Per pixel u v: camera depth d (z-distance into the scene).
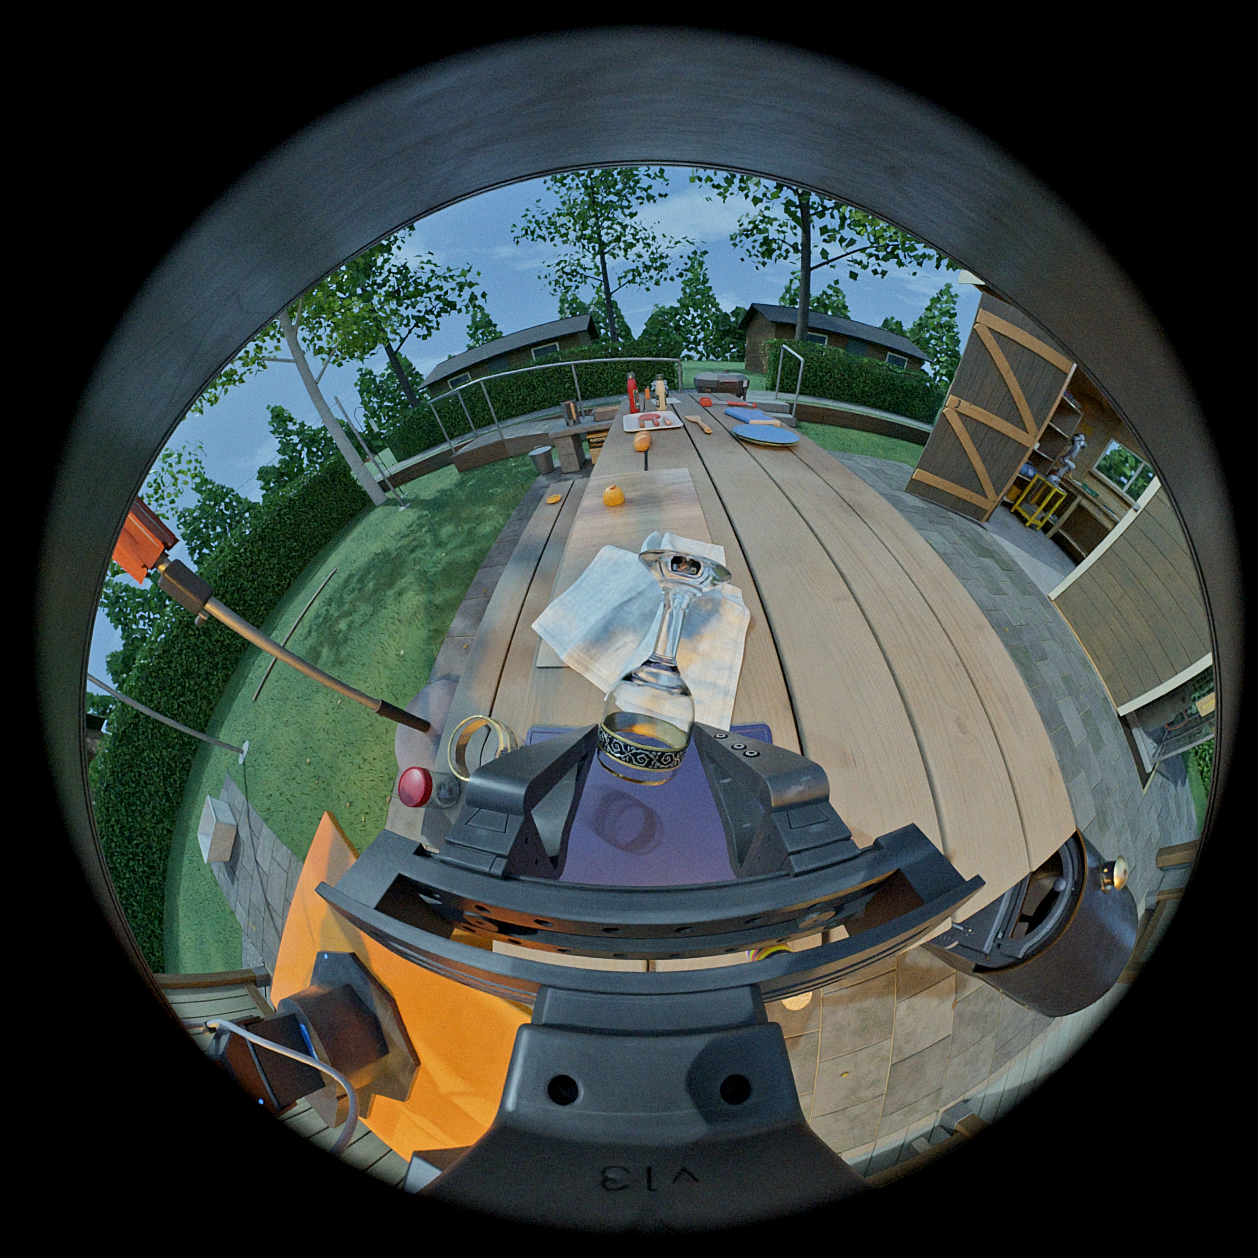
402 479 4.147
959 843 0.118
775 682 0.253
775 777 0.061
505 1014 0.096
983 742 0.162
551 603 0.345
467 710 0.589
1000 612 0.969
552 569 0.858
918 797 0.158
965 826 0.125
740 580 0.338
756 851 0.061
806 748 0.214
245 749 0.912
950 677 0.214
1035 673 0.692
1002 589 1.065
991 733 0.163
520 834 0.054
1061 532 1.152
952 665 0.222
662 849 0.178
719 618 0.285
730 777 0.101
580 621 0.321
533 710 0.264
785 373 3.732
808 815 0.054
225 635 1.502
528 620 0.738
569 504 1.125
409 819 0.773
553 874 0.069
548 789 0.074
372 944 0.115
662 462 0.602
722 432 0.745
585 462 2.620
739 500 0.461
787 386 3.958
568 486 1.253
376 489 3.506
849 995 0.293
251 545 1.864
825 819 0.051
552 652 0.301
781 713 0.234
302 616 1.874
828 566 0.340
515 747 0.154
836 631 0.277
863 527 0.391
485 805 0.058
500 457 3.337
